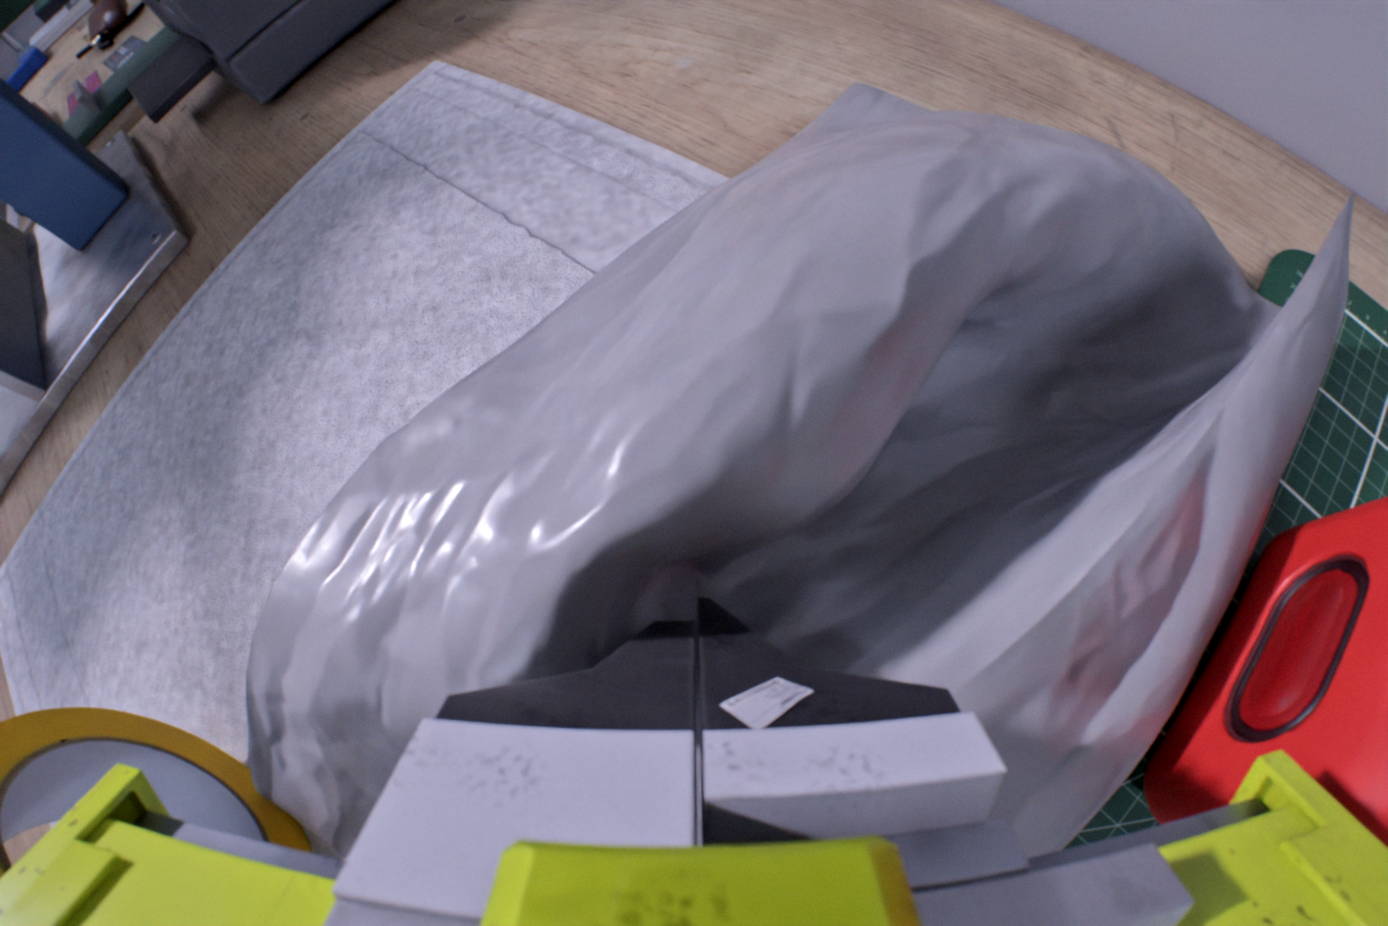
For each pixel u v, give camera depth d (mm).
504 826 55
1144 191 137
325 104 316
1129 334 167
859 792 60
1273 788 60
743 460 96
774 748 67
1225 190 192
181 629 195
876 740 67
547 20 301
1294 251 173
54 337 276
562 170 242
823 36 256
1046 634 105
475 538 111
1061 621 105
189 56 311
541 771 63
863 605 132
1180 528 104
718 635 107
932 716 70
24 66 655
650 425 98
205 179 318
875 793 60
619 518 95
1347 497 140
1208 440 105
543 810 57
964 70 235
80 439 253
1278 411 111
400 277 236
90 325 268
